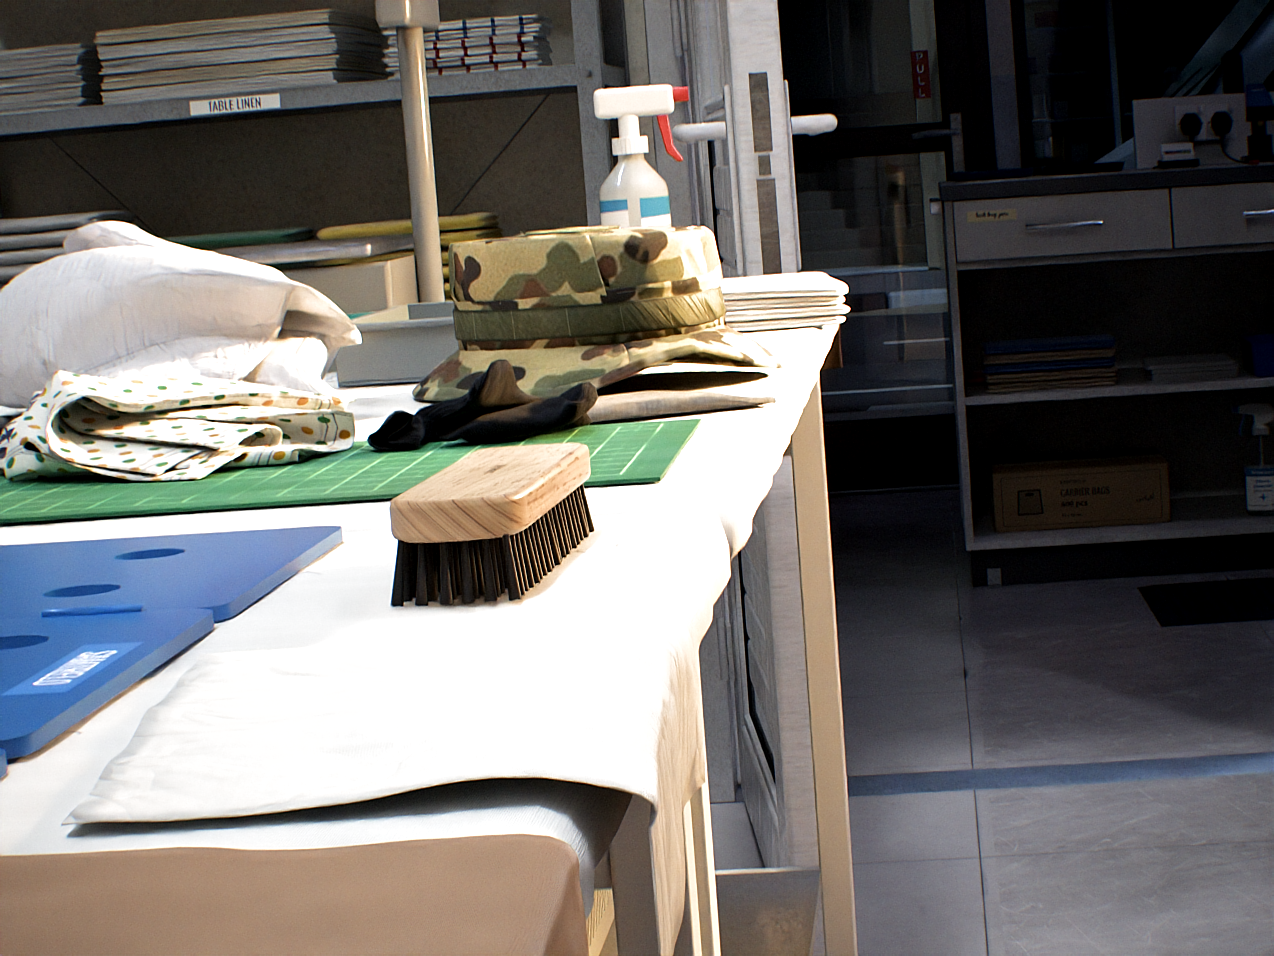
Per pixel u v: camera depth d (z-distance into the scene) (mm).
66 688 864
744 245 3214
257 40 3828
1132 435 6615
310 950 556
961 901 3620
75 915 592
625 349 1906
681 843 830
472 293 1957
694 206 4231
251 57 3827
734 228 3245
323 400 1681
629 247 1907
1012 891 3648
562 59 4168
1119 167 6398
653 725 774
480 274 1947
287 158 4231
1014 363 6175
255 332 1822
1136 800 4090
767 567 3264
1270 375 6083
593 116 3776
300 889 610
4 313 1855
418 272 2819
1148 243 5994
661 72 4149
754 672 3914
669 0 4133
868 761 4503
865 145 7853
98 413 1626
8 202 4286
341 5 4191
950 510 7510
